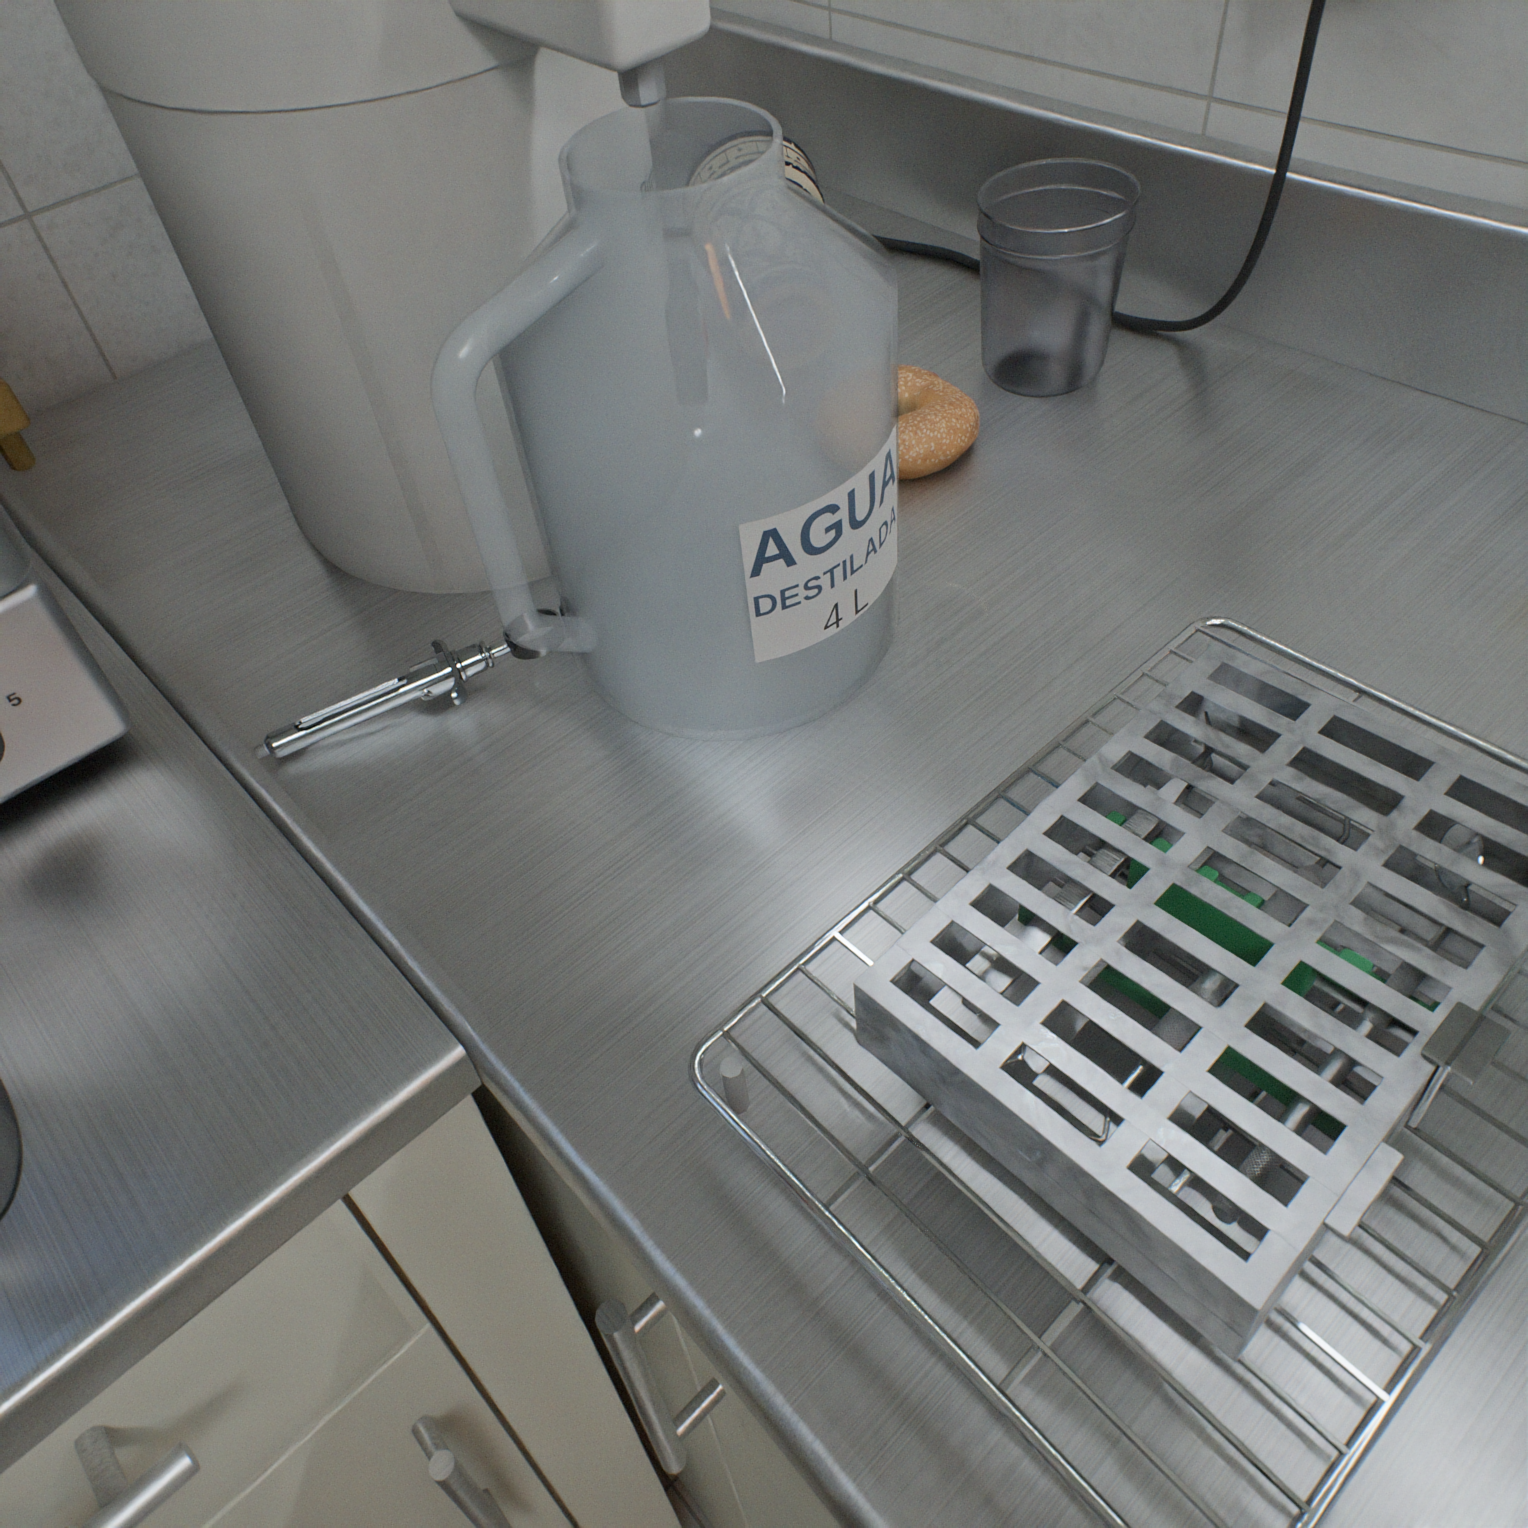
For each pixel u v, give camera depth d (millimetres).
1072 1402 364
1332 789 424
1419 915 427
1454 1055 354
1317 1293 378
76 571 698
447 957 493
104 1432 463
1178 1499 347
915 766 535
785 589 494
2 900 539
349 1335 545
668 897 501
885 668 578
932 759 536
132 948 514
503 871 519
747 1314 389
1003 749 536
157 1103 463
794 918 487
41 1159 454
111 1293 418
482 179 513
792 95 910
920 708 558
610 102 546
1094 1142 385
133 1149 452
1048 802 432
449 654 580
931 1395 369
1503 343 635
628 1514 892
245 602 664
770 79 919
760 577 486
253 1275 481
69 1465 464
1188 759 484
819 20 902
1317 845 409
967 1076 367
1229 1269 324
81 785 582
